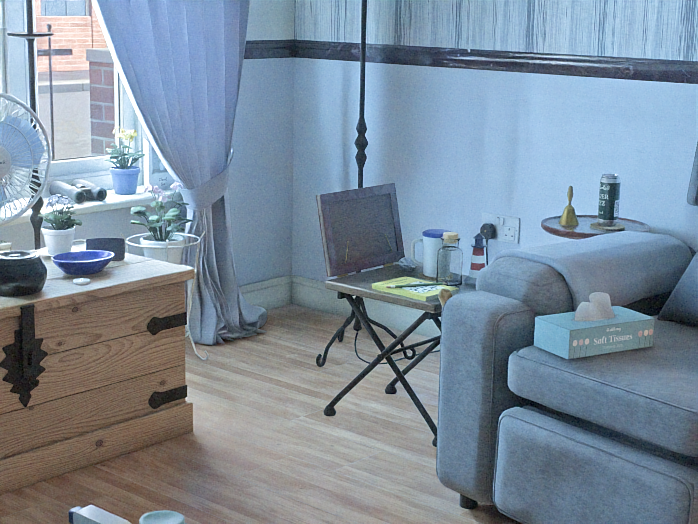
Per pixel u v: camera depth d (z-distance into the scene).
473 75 4.044
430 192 4.231
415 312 4.331
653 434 2.353
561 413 2.743
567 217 3.596
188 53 3.913
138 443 3.201
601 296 2.613
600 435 2.540
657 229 3.689
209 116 4.104
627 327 2.580
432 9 4.114
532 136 3.929
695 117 3.559
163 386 3.255
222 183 4.140
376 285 3.313
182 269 3.235
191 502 2.885
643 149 3.681
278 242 4.645
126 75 3.829
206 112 4.015
